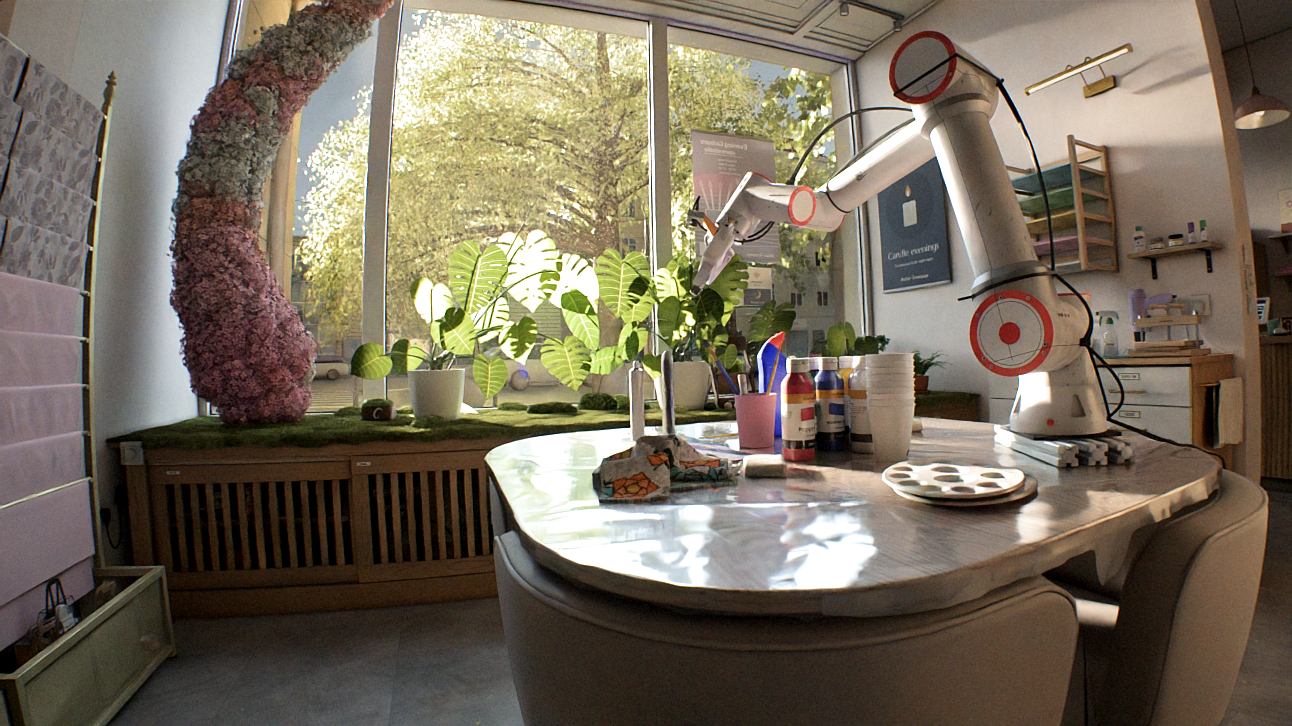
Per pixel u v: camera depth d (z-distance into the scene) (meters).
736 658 0.393
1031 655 0.442
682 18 3.521
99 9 1.476
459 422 2.365
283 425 2.114
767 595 0.401
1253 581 0.542
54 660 0.931
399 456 2.033
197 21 2.236
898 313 3.746
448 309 2.432
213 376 1.950
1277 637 1.297
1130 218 2.293
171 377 2.199
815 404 0.979
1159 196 2.161
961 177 0.799
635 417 1.174
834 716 0.383
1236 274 1.877
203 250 1.991
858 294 4.127
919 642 0.395
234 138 2.061
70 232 1.318
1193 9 1.930
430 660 1.612
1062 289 2.635
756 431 1.053
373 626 1.815
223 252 2.054
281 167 3.606
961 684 0.406
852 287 4.189
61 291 1.268
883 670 0.388
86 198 1.368
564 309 2.820
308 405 2.270
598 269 2.892
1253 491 0.605
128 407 1.826
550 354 2.746
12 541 1.012
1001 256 0.756
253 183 2.175
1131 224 2.290
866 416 0.945
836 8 3.426
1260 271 3.950
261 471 1.864
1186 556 0.494
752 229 1.228
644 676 0.414
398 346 2.601
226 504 1.811
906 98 0.851
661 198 3.430
